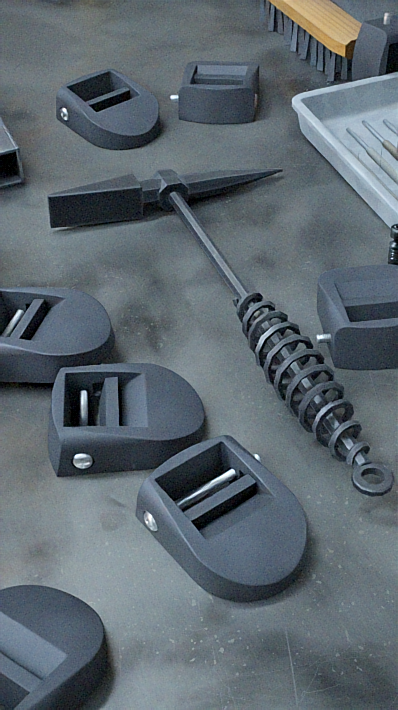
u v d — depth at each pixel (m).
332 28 0.729
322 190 0.643
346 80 0.750
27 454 0.485
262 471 0.442
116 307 0.564
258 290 0.571
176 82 0.758
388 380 0.513
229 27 0.825
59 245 0.610
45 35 0.827
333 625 0.409
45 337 0.505
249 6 0.853
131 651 0.404
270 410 0.500
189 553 0.417
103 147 0.691
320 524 0.447
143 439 0.462
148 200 0.621
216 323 0.551
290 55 0.783
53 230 0.622
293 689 0.389
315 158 0.671
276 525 0.426
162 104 0.734
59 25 0.840
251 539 0.421
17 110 0.736
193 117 0.711
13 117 0.728
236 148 0.685
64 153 0.689
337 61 0.754
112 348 0.518
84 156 0.685
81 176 0.666
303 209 0.628
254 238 0.608
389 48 0.713
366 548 0.437
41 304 0.530
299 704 0.384
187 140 0.695
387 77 0.698
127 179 0.619
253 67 0.726
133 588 0.426
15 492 0.468
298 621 0.411
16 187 0.660
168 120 0.716
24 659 0.386
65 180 0.664
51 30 0.834
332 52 0.737
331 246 0.599
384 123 0.691
